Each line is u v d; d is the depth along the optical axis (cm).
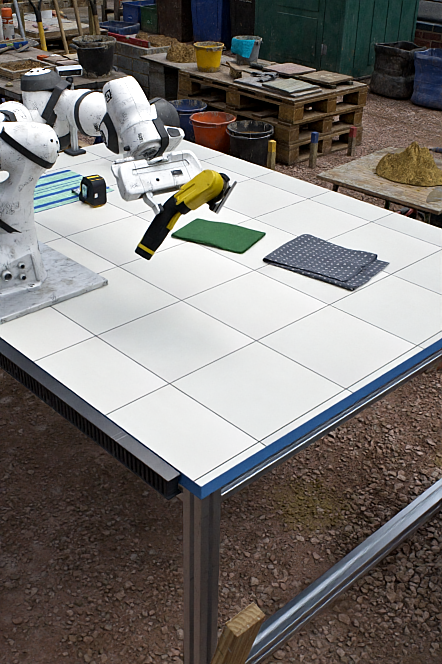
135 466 140.6
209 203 164.3
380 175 339.1
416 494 255.9
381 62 710.1
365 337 176.0
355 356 168.9
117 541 235.2
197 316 182.7
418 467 267.4
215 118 562.1
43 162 176.8
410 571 226.4
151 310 184.8
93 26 607.3
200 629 153.0
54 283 192.5
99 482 257.0
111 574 224.0
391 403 300.1
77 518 243.2
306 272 201.8
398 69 698.7
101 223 229.8
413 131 625.3
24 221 183.8
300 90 531.1
